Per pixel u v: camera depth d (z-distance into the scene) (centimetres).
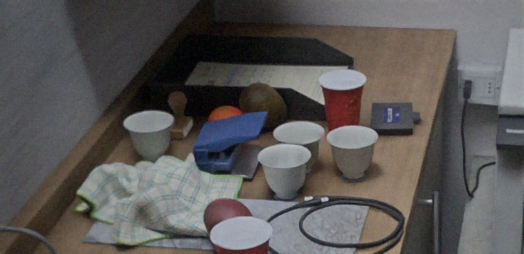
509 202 205.5
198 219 170.5
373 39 238.7
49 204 170.5
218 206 162.2
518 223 207.3
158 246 166.3
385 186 181.5
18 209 167.1
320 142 196.1
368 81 219.1
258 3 248.9
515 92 203.9
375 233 168.7
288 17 249.5
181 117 198.4
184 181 175.8
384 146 194.1
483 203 237.7
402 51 232.4
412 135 197.7
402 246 166.4
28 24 166.9
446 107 254.1
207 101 204.7
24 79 166.6
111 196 176.9
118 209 169.5
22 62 165.7
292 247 165.1
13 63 162.9
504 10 241.1
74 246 167.3
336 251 163.8
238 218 151.4
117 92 203.5
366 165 181.6
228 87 202.8
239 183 182.5
